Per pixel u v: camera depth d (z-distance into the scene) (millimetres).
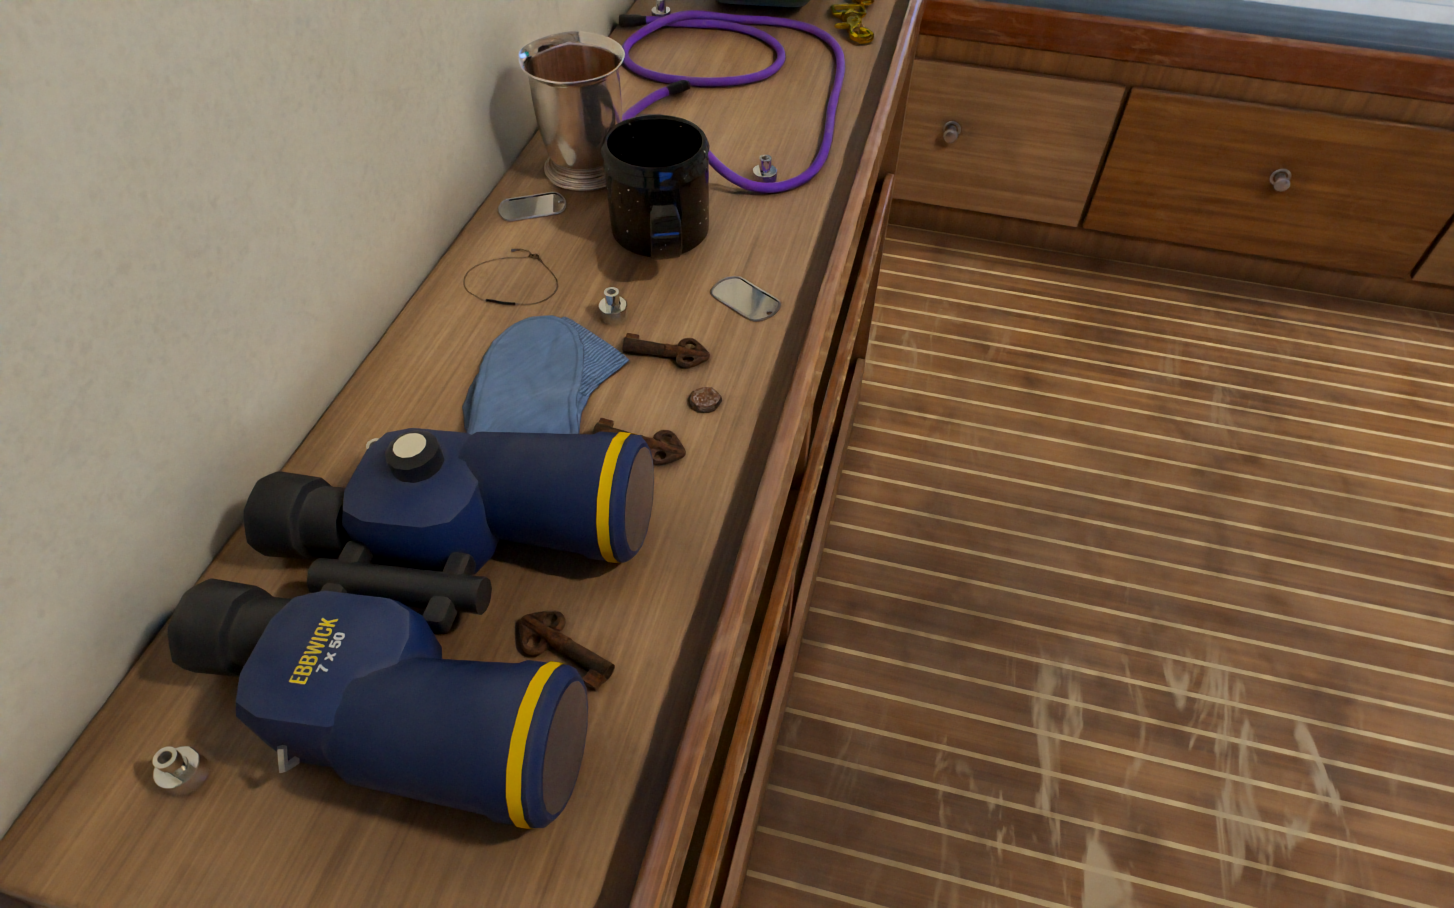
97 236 375
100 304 383
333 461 519
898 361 1733
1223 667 1330
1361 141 1632
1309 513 1516
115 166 377
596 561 478
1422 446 1618
